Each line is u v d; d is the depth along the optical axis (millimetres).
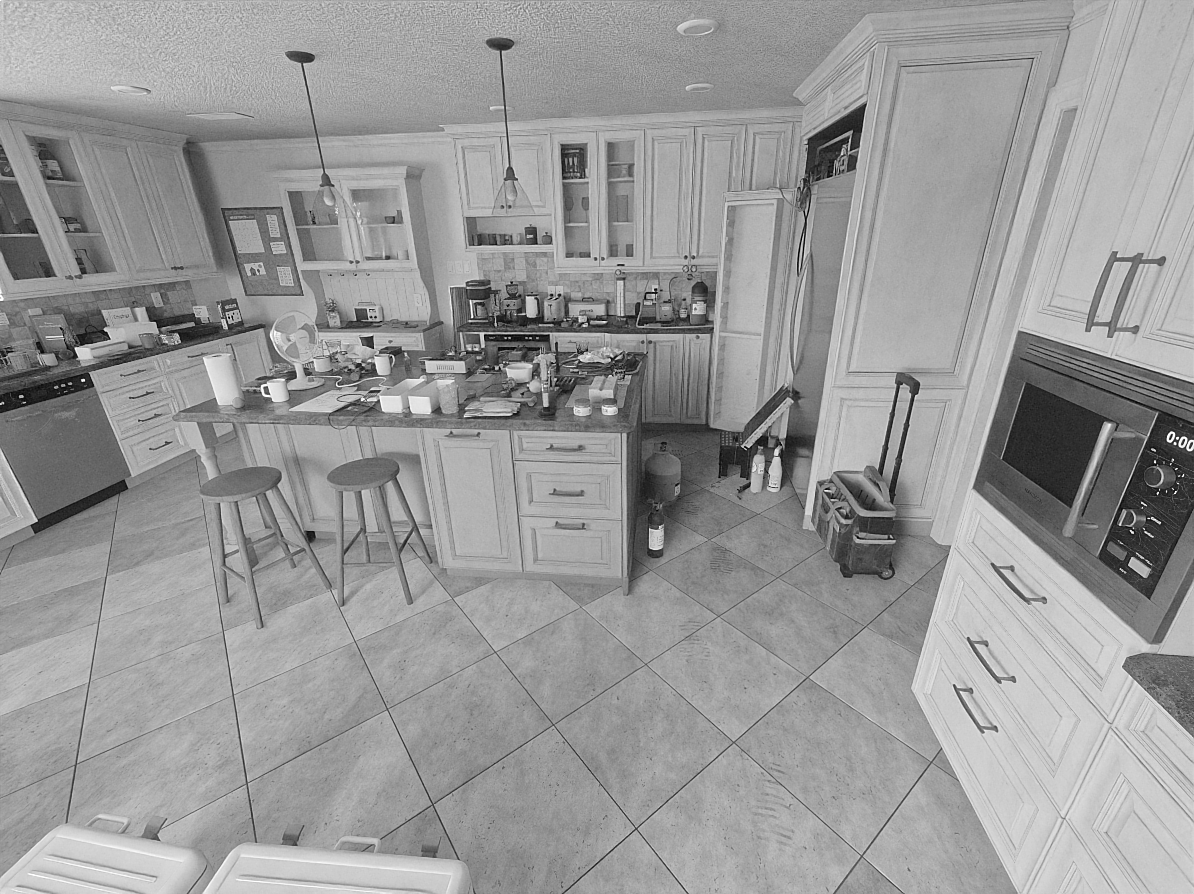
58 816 1666
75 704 2060
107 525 3323
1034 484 1308
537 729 1907
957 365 2632
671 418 4493
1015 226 2355
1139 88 1055
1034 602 1312
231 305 4651
